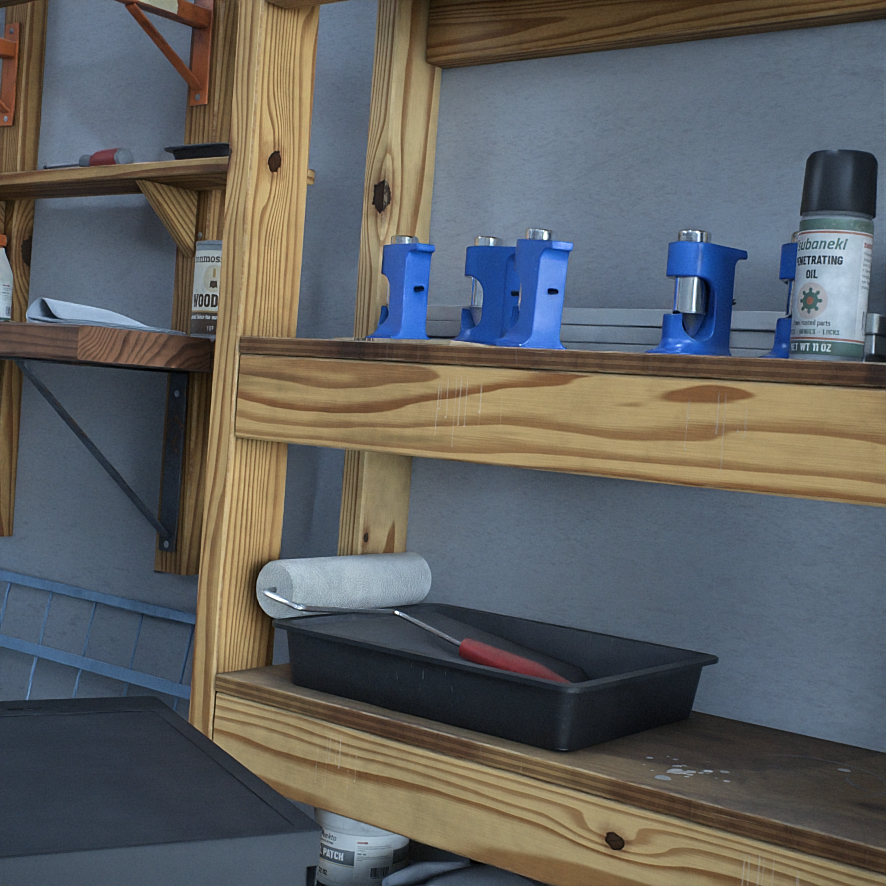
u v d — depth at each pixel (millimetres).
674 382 1145
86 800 1029
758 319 1306
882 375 1036
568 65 1588
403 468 1695
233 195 1474
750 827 1092
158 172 1794
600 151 1558
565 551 1573
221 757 1172
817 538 1389
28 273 2202
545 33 1559
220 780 1108
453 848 1273
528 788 1223
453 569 1671
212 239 1908
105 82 2105
